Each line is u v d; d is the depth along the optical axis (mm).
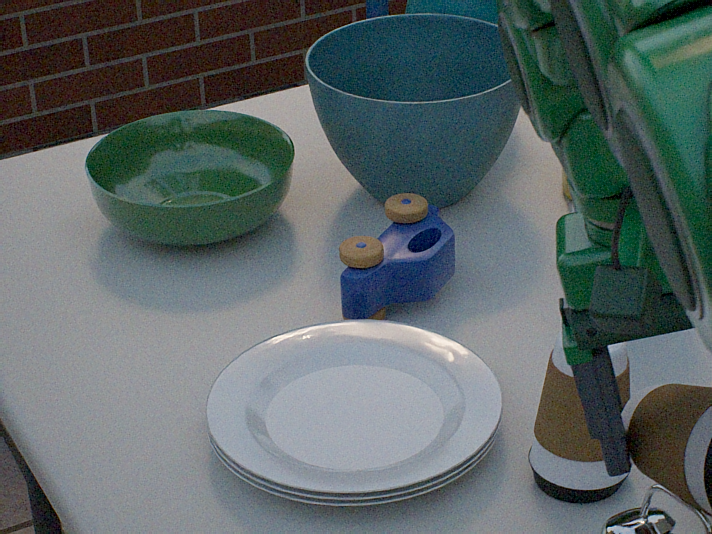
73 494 1176
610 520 946
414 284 1327
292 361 1259
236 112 1517
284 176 1425
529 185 1517
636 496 1154
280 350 1266
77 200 1521
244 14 3328
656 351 1296
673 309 820
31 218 1496
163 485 1180
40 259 1438
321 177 1542
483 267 1405
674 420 855
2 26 3116
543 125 766
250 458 1158
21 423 1249
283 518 1146
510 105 1423
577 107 760
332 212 1488
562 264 815
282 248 1440
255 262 1423
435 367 1247
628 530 929
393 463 1166
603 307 740
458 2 1550
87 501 1168
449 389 1227
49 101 3222
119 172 1501
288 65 3422
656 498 1151
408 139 1400
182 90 3339
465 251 1427
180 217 1386
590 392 856
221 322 1348
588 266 812
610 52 434
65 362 1309
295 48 3412
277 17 3363
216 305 1369
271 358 1258
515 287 1377
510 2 706
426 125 1390
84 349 1323
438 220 1367
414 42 1545
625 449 881
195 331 1339
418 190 1446
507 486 1167
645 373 1272
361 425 1203
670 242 417
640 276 739
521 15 702
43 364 1307
